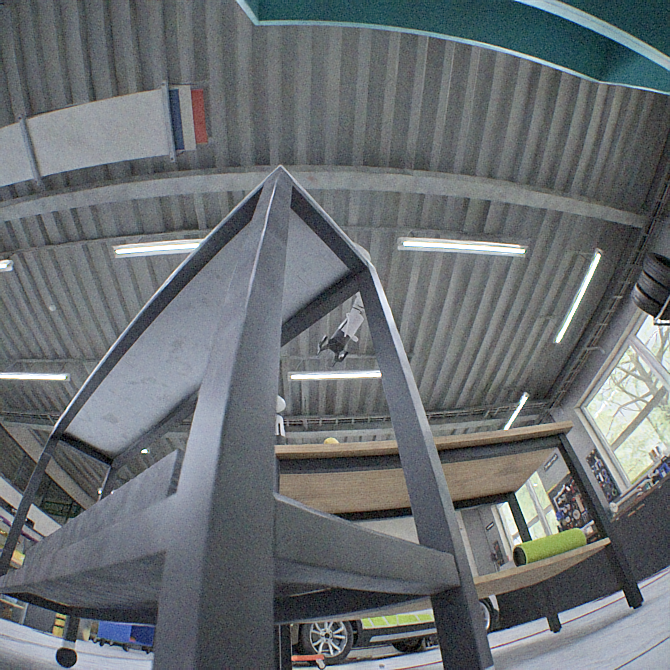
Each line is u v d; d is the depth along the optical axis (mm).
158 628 106
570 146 3071
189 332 842
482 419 5924
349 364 5137
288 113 2907
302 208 628
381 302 623
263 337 240
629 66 391
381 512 1663
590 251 4036
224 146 3014
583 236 3868
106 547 185
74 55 2188
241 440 169
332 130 2989
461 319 4636
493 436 1308
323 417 5145
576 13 200
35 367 4630
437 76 2699
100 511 396
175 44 2339
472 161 3288
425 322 4627
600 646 458
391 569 205
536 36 432
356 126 2975
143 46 2294
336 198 3520
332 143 3073
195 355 893
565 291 4421
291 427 5712
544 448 1332
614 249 4047
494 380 5565
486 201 3585
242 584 119
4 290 3664
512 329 4924
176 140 2206
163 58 2382
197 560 117
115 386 951
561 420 5565
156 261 3801
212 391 197
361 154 3180
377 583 203
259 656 102
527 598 5029
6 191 2847
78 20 1936
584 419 5059
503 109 2909
